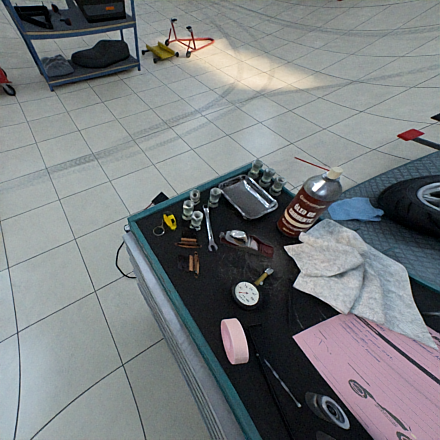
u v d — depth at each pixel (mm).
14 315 1256
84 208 1689
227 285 510
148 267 568
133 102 2595
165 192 1775
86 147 2122
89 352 1143
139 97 2664
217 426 456
